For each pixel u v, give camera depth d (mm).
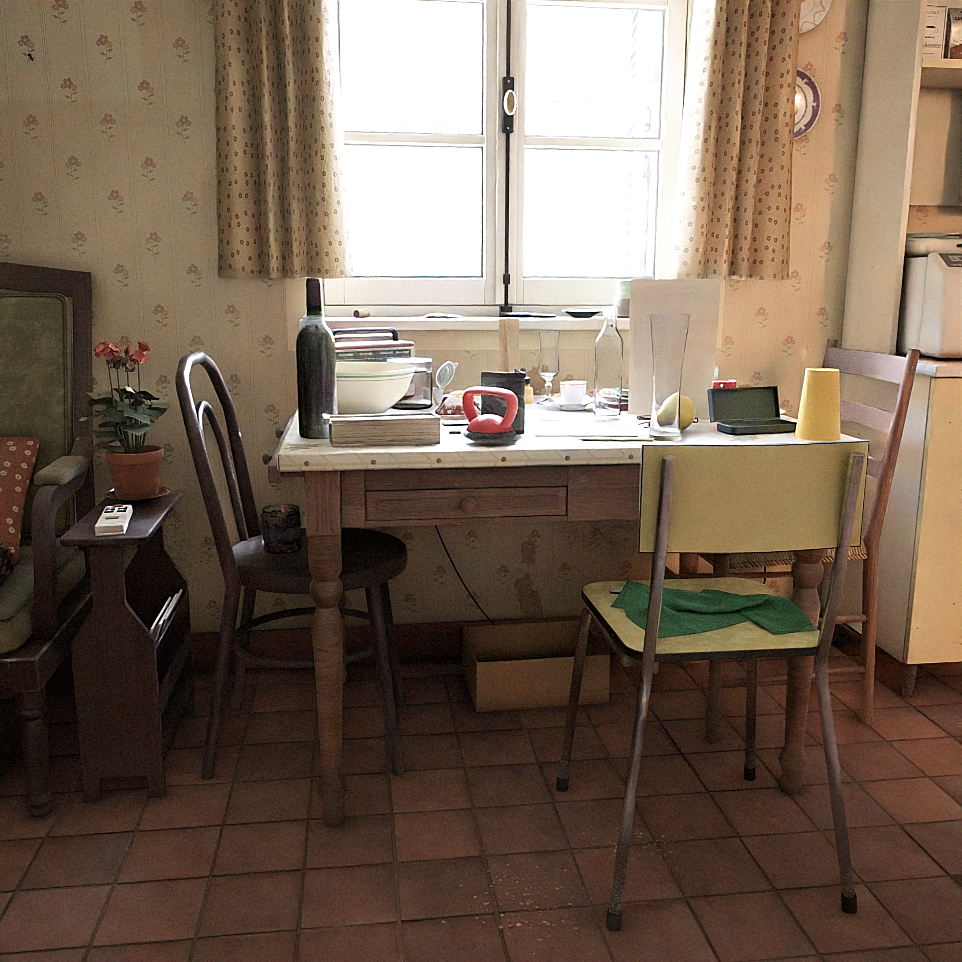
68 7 2234
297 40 2260
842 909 1618
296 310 2442
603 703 2408
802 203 2557
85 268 2355
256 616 2592
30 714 1836
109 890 1667
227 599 1970
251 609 2309
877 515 2183
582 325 2517
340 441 1723
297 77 2278
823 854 1778
